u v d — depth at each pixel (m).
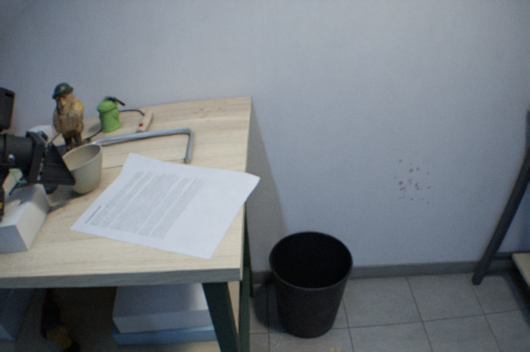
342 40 0.829
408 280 1.526
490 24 0.778
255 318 1.357
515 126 1.042
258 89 0.913
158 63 0.808
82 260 0.464
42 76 0.731
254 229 1.278
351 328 1.343
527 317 1.394
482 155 1.128
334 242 1.238
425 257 1.478
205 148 0.696
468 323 1.371
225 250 0.490
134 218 0.533
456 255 1.490
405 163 1.136
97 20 0.665
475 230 1.391
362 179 1.169
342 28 0.803
